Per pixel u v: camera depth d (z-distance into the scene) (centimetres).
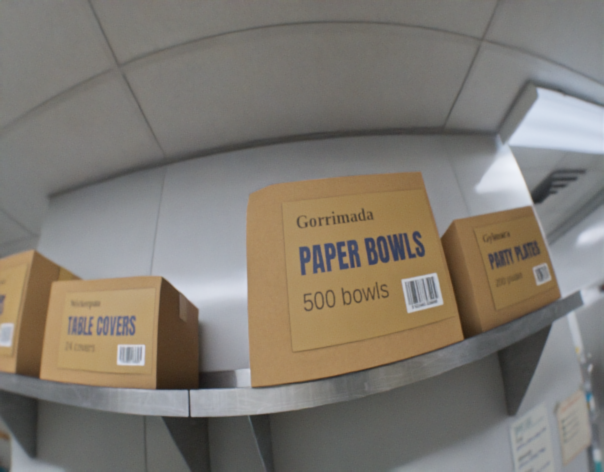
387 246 45.4
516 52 65.0
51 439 51.2
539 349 49.2
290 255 44.2
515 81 75.4
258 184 86.2
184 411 35.1
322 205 47.9
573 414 56.0
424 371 38.1
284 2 54.1
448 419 60.3
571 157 117.7
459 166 91.8
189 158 89.7
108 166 82.6
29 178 72.1
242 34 58.5
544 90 72.3
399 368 38.3
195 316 62.9
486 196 87.2
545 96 71.5
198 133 82.3
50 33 39.8
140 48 53.8
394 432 59.8
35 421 51.4
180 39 55.6
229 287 73.3
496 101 83.9
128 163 84.5
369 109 85.7
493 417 59.5
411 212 48.2
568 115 77.9
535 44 61.7
